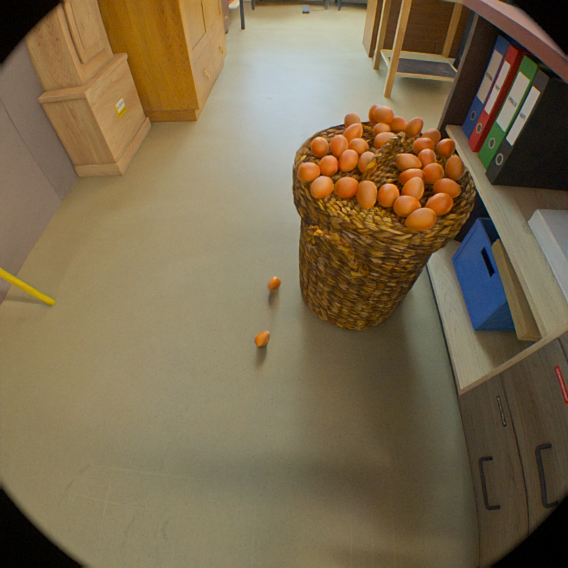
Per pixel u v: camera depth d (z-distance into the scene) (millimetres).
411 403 910
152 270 1196
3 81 969
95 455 817
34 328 1045
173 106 1758
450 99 944
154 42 1458
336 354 1002
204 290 1143
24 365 963
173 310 1094
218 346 1017
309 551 697
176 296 1128
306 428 873
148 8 1318
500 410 644
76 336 1031
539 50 478
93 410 890
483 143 893
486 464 668
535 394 541
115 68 1372
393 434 861
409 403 911
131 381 946
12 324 1051
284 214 1373
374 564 675
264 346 1017
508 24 556
